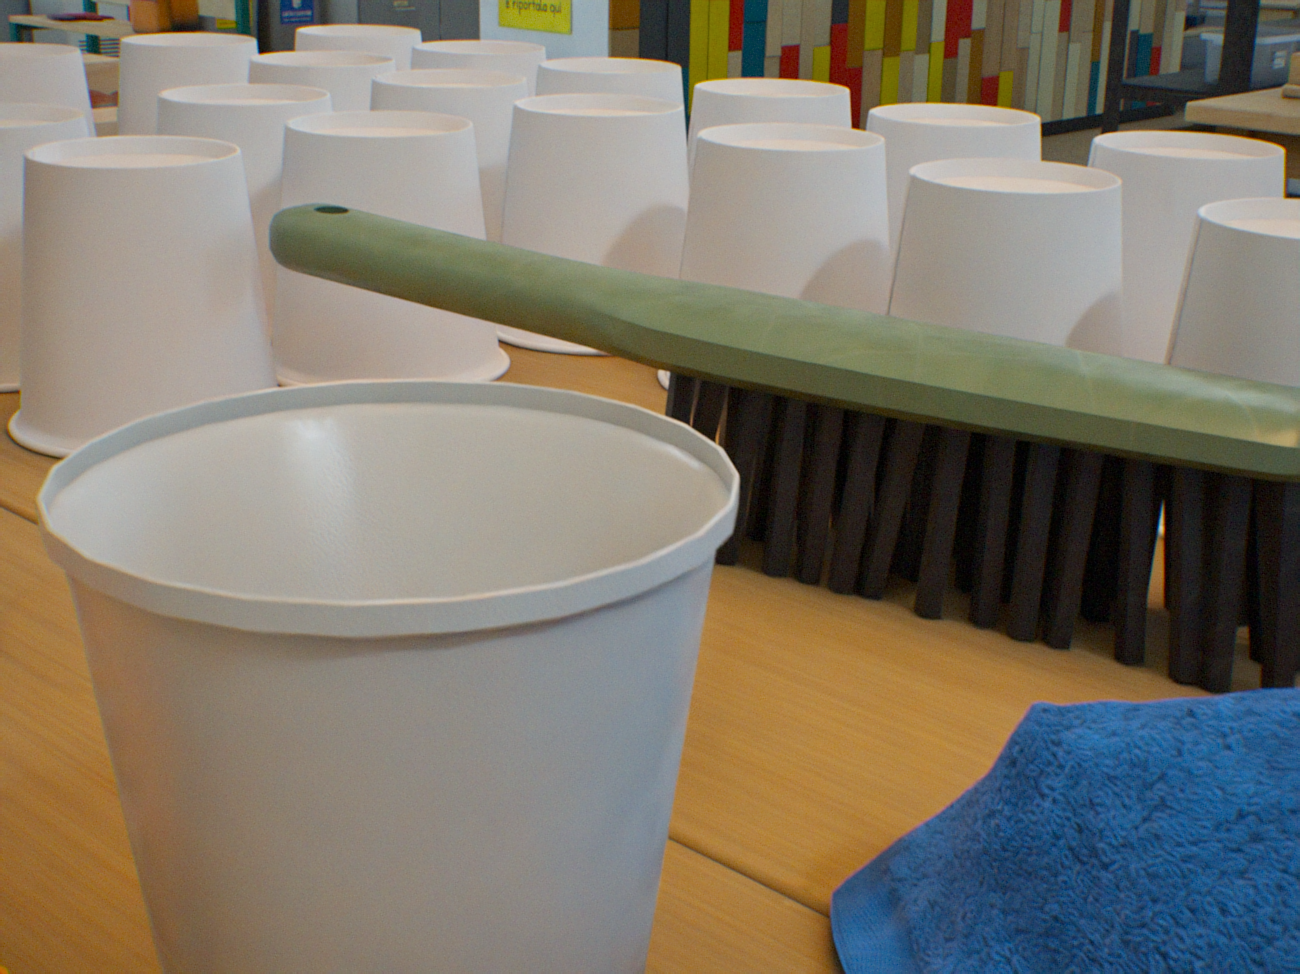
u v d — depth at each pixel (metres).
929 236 0.448
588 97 0.593
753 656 0.350
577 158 0.547
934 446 0.378
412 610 0.160
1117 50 5.195
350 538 0.227
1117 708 0.233
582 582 0.166
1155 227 0.500
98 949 0.252
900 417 0.365
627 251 0.555
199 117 0.550
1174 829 0.214
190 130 0.552
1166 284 0.501
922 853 0.255
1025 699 0.335
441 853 0.173
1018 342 0.373
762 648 0.354
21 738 0.311
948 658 0.352
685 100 5.866
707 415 0.392
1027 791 0.232
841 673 0.344
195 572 0.215
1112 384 0.346
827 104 0.605
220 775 0.172
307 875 0.174
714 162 0.500
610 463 0.220
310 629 0.160
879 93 6.612
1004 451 0.357
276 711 0.166
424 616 0.160
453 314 0.514
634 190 0.551
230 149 0.475
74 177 0.438
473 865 0.175
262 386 0.472
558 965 0.187
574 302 0.407
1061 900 0.223
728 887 0.271
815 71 6.316
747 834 0.286
